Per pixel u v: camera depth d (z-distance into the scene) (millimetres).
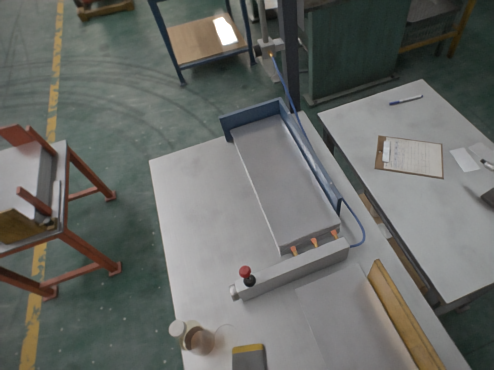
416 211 993
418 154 1119
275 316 870
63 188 1579
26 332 1716
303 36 2959
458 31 2638
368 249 963
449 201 1005
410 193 1033
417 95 1306
